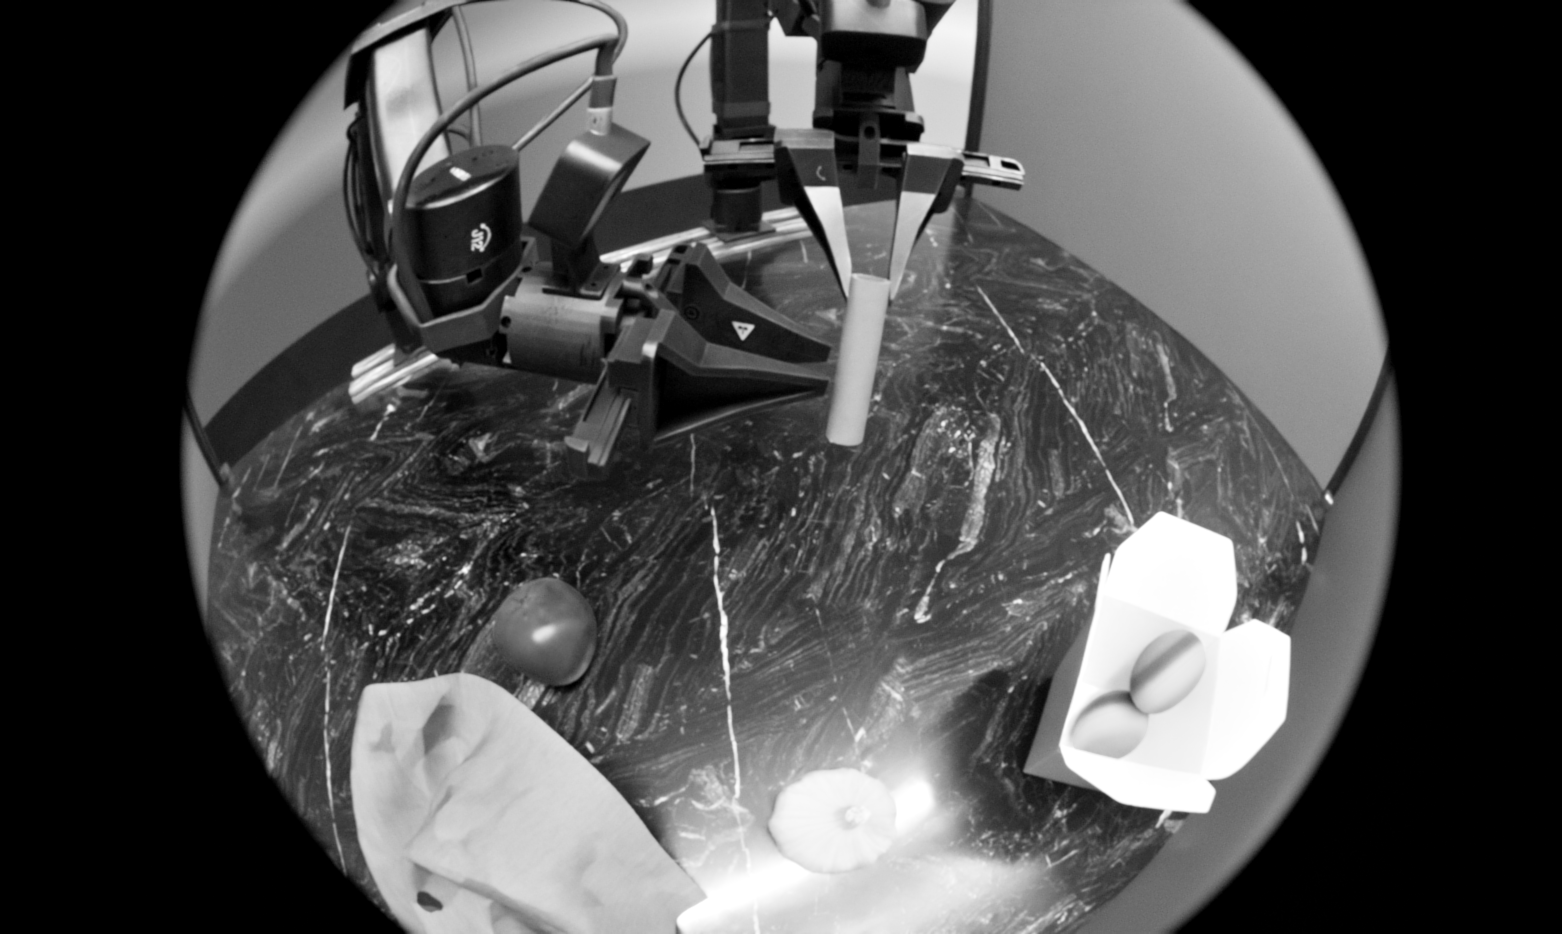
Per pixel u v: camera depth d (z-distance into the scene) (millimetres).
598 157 175
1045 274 671
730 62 462
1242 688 188
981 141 771
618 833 200
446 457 423
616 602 344
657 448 435
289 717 220
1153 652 230
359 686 268
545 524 382
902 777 272
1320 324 357
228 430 1512
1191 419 487
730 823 251
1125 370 535
